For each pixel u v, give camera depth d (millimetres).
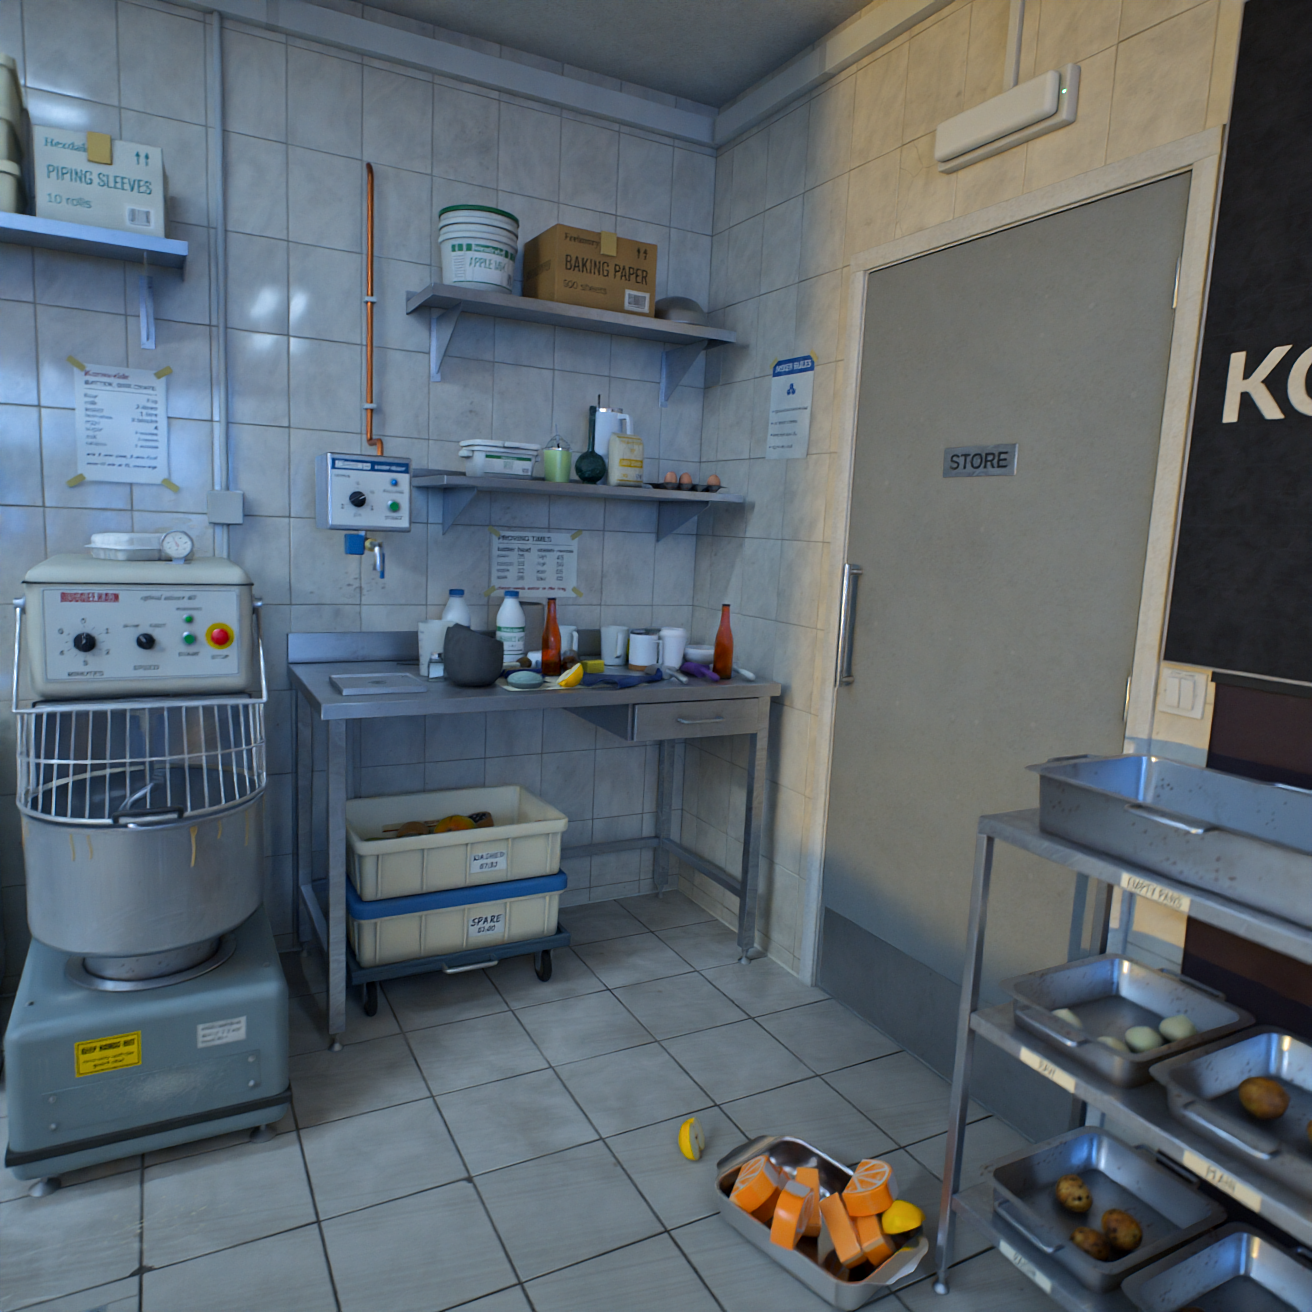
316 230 2628
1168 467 1769
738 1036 2513
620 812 3361
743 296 3041
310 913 2620
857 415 2569
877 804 2534
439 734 3006
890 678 2477
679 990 2748
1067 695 1996
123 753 2165
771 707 2958
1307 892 1159
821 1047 2478
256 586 2689
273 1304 1600
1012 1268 1754
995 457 2147
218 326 2532
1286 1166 1187
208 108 2466
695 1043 2469
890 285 2441
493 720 3085
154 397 2498
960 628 2257
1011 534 2116
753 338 2997
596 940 3052
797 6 2512
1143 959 1854
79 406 2423
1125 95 1843
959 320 2237
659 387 3191
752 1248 1773
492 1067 2319
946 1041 2329
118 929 1804
